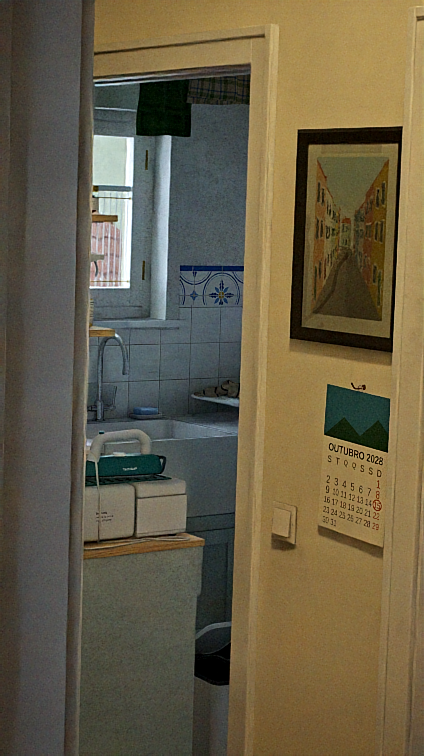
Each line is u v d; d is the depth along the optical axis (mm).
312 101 3383
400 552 3184
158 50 3820
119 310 6699
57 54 1228
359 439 3280
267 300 3523
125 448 5911
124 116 6613
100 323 6478
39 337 1246
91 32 1249
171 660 4744
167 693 4748
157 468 4794
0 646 1255
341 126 3310
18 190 1222
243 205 6858
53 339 1253
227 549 6246
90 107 1256
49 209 1239
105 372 6542
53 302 1249
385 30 3190
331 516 3363
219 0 3640
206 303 6792
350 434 3303
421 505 3154
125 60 3939
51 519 1269
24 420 1246
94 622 4575
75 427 1279
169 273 6678
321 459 3401
